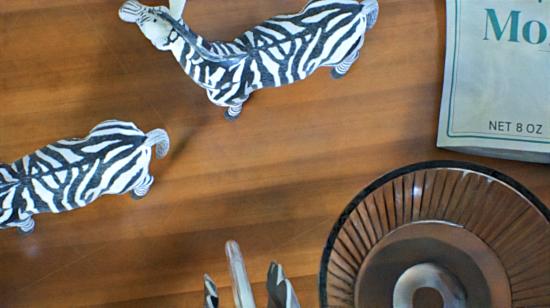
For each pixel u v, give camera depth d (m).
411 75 0.652
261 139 0.644
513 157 0.636
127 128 0.580
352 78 0.651
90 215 0.634
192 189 0.638
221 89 0.586
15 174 0.567
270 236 0.634
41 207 0.576
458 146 0.625
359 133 0.645
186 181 0.638
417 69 0.653
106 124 0.580
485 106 0.623
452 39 0.638
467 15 0.635
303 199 0.638
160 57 0.651
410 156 0.644
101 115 0.644
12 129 0.641
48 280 0.627
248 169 0.640
